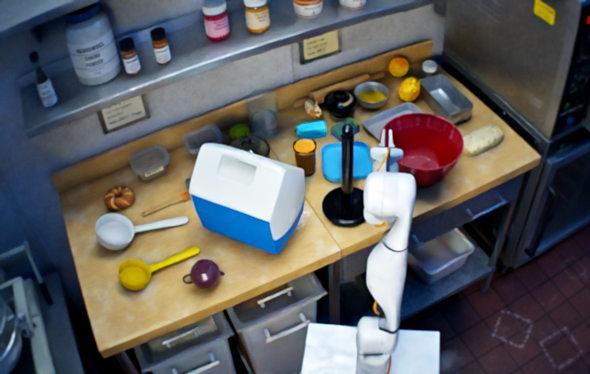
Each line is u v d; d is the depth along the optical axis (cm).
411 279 250.8
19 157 189.1
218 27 173.2
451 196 188.4
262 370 219.8
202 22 187.5
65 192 202.5
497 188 200.6
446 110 219.0
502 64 209.5
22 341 204.5
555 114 191.4
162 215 191.4
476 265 252.8
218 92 212.8
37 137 187.9
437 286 247.1
